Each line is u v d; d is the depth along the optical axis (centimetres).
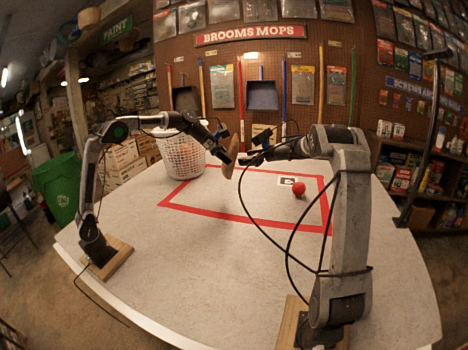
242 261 46.6
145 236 55.4
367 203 20.4
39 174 106.4
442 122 80.1
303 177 88.3
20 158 126.6
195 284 40.0
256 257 47.5
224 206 70.3
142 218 64.1
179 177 88.0
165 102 157.8
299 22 93.8
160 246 51.6
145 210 68.8
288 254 23.8
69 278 92.6
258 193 77.5
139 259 46.3
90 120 568.5
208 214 66.1
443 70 57.7
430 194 92.4
